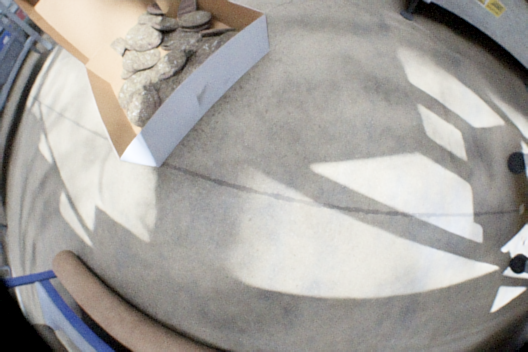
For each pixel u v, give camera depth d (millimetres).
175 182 291
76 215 251
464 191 269
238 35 263
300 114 329
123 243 245
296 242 261
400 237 254
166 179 293
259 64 365
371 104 334
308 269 245
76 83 389
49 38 646
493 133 308
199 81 262
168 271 235
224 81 320
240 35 267
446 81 356
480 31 455
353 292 225
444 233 246
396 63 368
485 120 321
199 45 338
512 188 252
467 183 274
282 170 298
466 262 214
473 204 257
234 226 269
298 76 354
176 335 165
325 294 227
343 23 407
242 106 335
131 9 349
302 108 332
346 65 363
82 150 309
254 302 223
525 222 207
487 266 195
